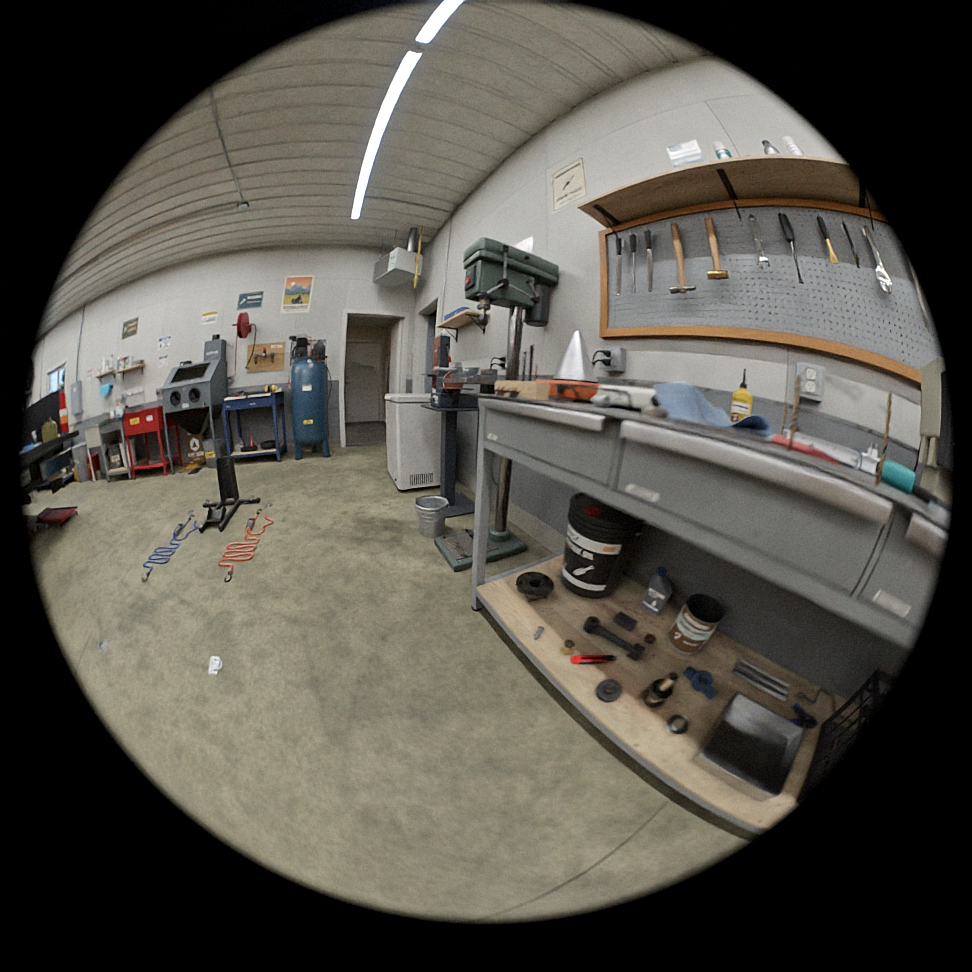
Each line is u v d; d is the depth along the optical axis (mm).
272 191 1134
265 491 1919
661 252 695
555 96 535
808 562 146
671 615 766
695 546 776
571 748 433
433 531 1584
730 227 412
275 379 2882
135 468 1374
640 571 994
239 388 2606
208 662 409
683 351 761
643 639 683
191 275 1543
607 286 956
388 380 4942
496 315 1790
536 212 1242
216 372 2095
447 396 1682
